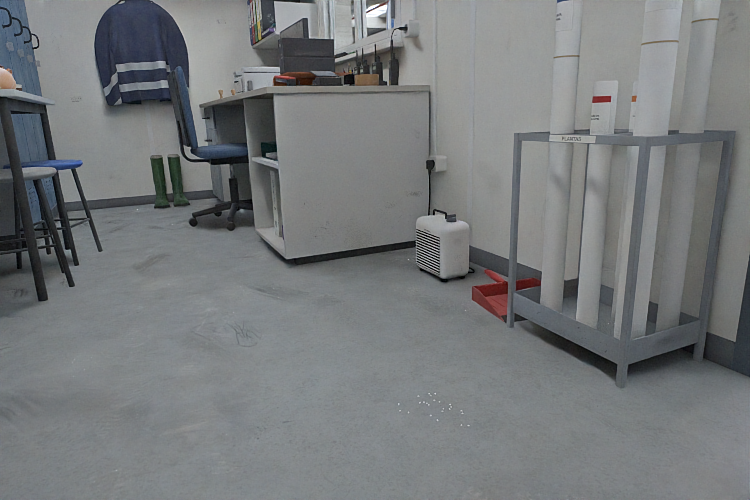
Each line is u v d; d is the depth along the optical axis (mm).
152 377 1262
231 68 3953
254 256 2335
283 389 1187
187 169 3978
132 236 2825
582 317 1300
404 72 2451
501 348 1355
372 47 2564
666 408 1064
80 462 954
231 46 3919
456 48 2045
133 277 2079
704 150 1205
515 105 1775
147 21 3562
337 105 2074
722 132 1103
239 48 3946
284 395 1161
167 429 1047
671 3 994
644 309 1158
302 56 2711
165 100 3719
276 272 2084
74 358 1378
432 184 2352
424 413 1074
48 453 983
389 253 2312
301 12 3360
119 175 3787
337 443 985
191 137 2740
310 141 2059
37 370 1317
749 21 1084
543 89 1646
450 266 1870
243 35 3938
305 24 2830
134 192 3855
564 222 1345
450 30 2065
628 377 1190
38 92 3339
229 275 2064
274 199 2419
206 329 1540
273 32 3361
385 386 1185
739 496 820
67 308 1754
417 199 2328
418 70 2331
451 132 2155
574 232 1606
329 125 2078
